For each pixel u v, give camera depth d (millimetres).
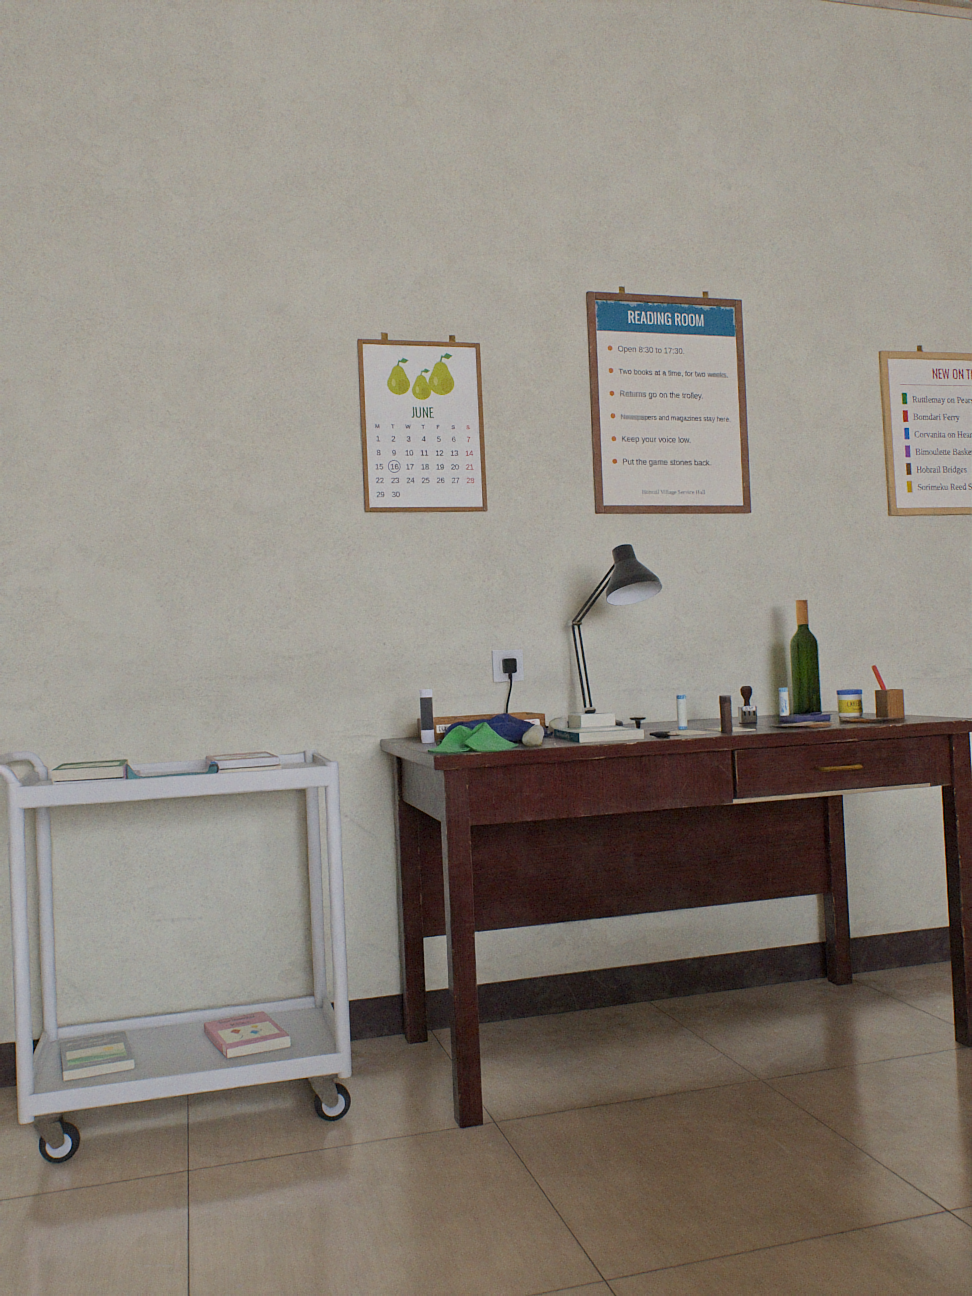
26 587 2565
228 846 2665
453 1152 2070
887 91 3222
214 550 2679
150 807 2621
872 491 3165
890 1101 2211
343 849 2737
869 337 3179
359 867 2746
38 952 2546
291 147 2760
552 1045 2623
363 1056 2607
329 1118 2229
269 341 2730
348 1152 2090
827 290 3148
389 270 2815
